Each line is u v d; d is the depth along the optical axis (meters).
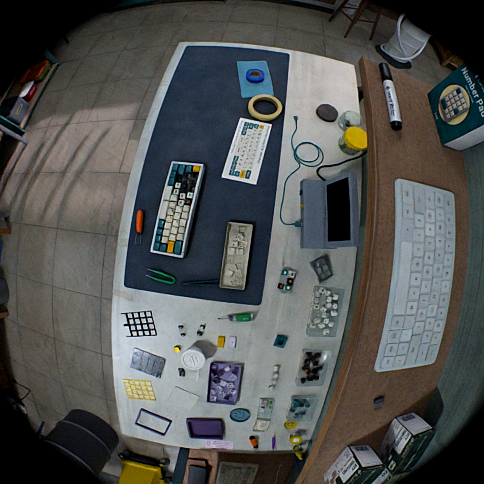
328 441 0.269
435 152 0.290
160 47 1.436
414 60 1.571
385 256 0.279
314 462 0.266
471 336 0.247
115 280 0.654
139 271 0.656
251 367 0.667
